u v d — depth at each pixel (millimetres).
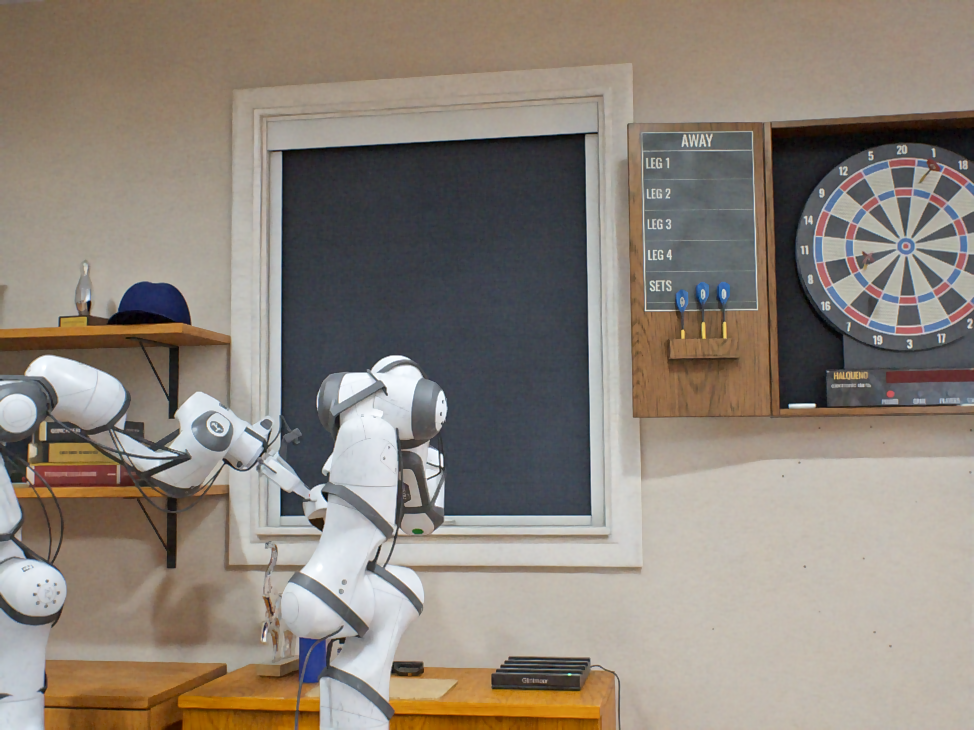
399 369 2122
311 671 2616
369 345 2937
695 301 2654
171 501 2953
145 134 3052
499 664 2790
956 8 2736
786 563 2700
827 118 2666
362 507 1925
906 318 2660
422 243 2935
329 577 1906
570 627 2770
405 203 2951
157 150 3043
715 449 2747
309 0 3006
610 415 2782
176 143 3035
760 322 2650
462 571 2823
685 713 2710
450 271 2917
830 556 2685
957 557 2639
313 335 2963
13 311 3074
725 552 2724
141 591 2954
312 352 2960
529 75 2875
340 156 2989
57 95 3103
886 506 2673
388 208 2957
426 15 2950
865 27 2767
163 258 3016
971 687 2613
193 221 3010
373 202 2965
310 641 2622
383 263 2948
